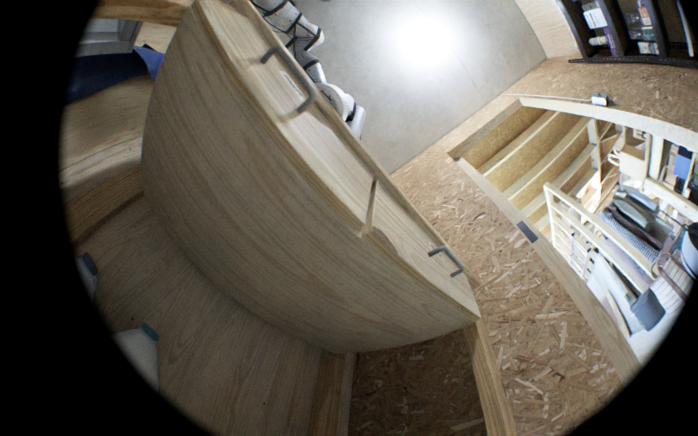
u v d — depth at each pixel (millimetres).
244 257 219
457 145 1542
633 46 389
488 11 1443
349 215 191
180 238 227
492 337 318
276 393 168
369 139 1911
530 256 455
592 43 698
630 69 421
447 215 942
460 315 271
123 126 173
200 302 228
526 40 1519
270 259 215
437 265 300
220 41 127
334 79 1713
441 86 1739
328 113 300
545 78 1272
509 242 563
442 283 260
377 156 1969
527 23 1443
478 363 198
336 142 271
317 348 409
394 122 1857
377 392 293
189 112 145
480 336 255
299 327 306
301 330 313
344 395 286
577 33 757
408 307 249
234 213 190
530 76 1544
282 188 176
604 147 2447
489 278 503
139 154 231
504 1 1377
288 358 304
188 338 121
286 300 255
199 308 213
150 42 278
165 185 182
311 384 266
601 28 618
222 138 157
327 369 334
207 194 182
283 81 227
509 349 253
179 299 177
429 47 1614
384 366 393
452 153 1565
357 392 308
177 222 209
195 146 160
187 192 183
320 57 1636
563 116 1978
